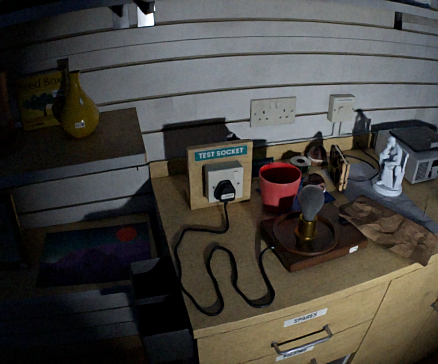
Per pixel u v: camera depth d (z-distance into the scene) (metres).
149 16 0.829
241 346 0.698
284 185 0.851
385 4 0.727
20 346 1.303
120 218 1.093
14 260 0.876
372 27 1.014
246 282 0.724
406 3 0.815
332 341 0.819
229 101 1.021
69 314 1.281
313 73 1.048
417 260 0.732
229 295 0.694
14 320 1.217
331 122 1.161
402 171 0.950
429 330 1.077
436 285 0.872
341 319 0.768
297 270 0.740
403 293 0.813
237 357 0.720
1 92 0.662
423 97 1.225
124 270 0.905
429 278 0.827
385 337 0.936
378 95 1.159
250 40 0.941
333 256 0.761
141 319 0.745
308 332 0.750
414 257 0.740
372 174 1.081
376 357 1.012
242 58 0.963
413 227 0.824
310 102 1.098
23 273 0.872
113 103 0.936
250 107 1.049
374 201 0.919
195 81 0.961
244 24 0.912
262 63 0.987
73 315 1.284
